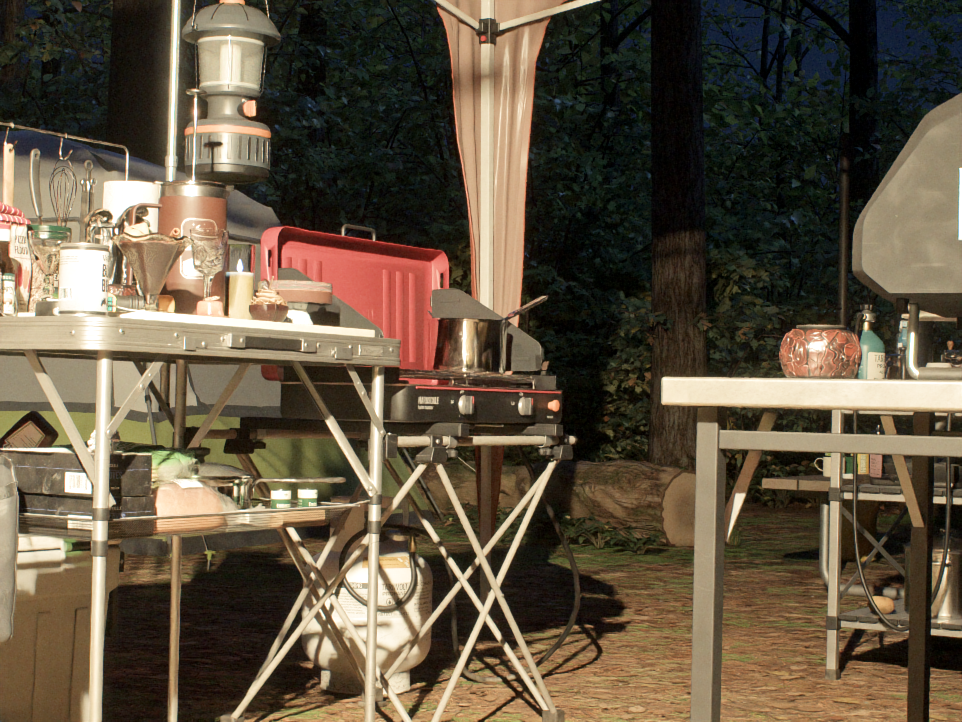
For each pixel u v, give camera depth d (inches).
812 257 632.17
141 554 299.57
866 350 177.34
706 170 1955.63
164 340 104.01
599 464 369.11
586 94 1615.67
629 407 579.88
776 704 160.96
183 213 121.97
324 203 761.87
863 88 990.80
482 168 205.08
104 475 101.14
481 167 205.15
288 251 138.81
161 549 298.40
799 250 624.66
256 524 116.26
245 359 126.36
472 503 404.33
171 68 135.96
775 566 306.98
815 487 251.76
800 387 69.86
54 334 100.99
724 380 71.64
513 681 171.36
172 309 116.66
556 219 576.02
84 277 101.79
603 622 220.19
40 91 829.20
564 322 597.07
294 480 123.66
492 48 205.02
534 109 666.57
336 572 160.98
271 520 117.18
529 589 257.85
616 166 626.48
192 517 109.59
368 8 906.88
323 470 367.52
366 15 905.22
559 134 576.99
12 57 750.36
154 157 580.31
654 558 316.64
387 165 575.97
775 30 1183.90
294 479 123.68
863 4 993.71
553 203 566.43
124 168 346.42
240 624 209.61
